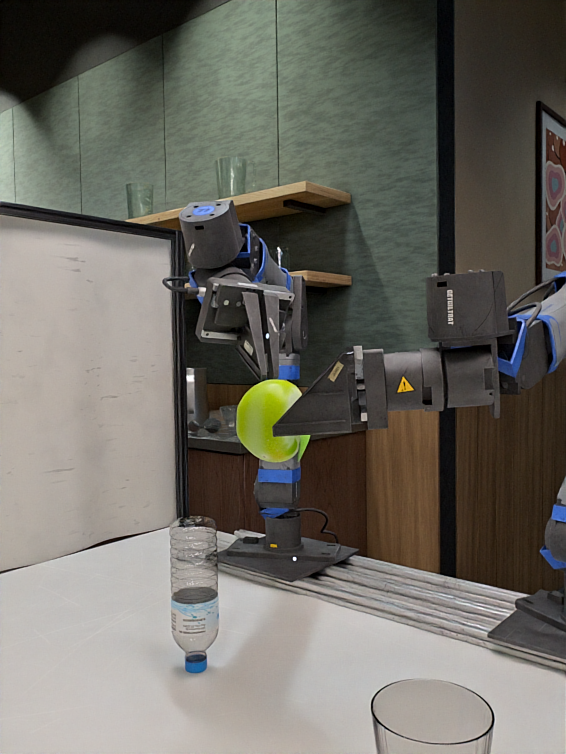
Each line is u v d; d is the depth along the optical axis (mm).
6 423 1150
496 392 610
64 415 1223
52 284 1204
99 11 2928
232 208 797
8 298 1150
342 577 1050
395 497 2051
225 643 851
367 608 939
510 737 639
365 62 2059
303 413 613
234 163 2436
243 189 2413
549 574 2707
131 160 2825
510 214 2340
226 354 2502
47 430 1197
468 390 606
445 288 599
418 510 2001
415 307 1981
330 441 1964
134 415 1360
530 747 623
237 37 2402
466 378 604
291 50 2245
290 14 2241
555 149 2656
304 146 2225
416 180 1962
